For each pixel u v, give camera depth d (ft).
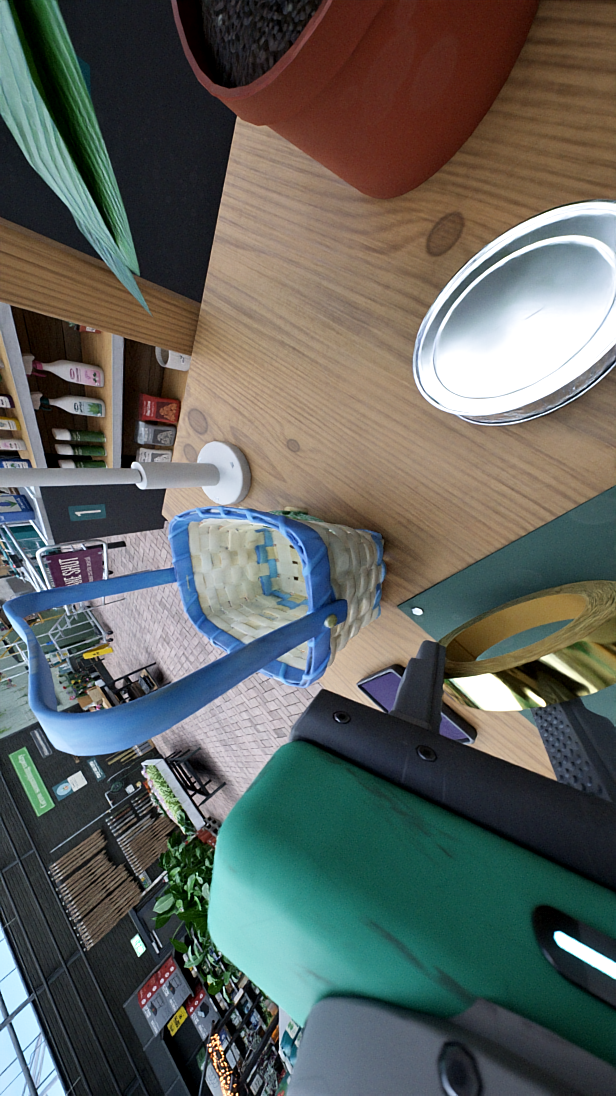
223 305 0.850
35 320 3.743
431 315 0.437
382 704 1.024
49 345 4.019
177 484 0.983
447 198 0.485
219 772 16.864
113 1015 21.108
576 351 0.363
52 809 27.029
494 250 0.373
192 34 0.376
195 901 19.364
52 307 0.749
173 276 3.654
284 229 0.665
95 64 2.313
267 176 0.645
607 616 0.360
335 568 0.562
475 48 0.354
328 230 0.611
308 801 0.175
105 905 24.199
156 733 0.303
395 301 0.584
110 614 19.694
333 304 0.659
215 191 3.230
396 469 0.711
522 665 0.362
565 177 0.406
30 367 3.627
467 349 0.428
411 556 0.774
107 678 33.931
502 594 0.657
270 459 0.964
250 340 0.837
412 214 0.519
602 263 0.326
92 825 27.292
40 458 4.371
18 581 24.213
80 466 5.043
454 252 0.504
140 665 19.842
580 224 0.325
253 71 0.351
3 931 21.970
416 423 0.644
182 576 0.935
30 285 0.698
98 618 23.741
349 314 0.646
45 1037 19.873
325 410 0.771
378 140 0.414
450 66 0.357
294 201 0.630
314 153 0.444
